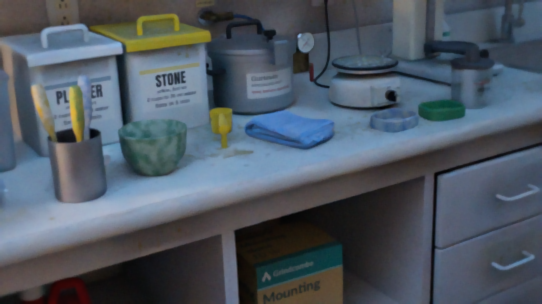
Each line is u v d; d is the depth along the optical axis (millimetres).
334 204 1796
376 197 1641
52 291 1242
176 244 1216
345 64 1610
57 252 1110
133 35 1456
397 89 1582
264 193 1236
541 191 1662
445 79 1767
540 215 1684
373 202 1654
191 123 1511
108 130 1423
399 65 1892
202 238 1240
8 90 1505
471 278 1609
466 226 1557
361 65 1595
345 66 1592
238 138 1440
